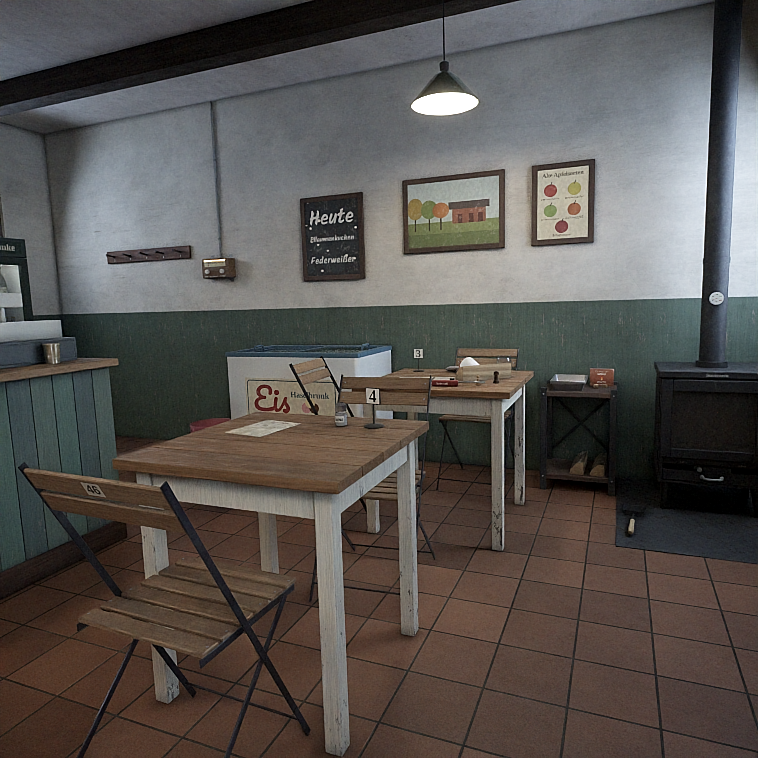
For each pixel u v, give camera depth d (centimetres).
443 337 399.1
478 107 370.0
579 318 363.5
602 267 354.6
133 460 157.8
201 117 450.4
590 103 345.1
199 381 485.7
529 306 374.2
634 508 312.3
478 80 367.8
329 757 148.8
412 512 195.6
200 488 155.9
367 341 421.6
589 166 347.8
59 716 166.8
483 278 383.4
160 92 423.5
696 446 297.4
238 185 445.9
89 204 506.4
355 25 295.6
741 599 218.5
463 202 379.8
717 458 293.2
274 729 159.2
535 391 380.0
